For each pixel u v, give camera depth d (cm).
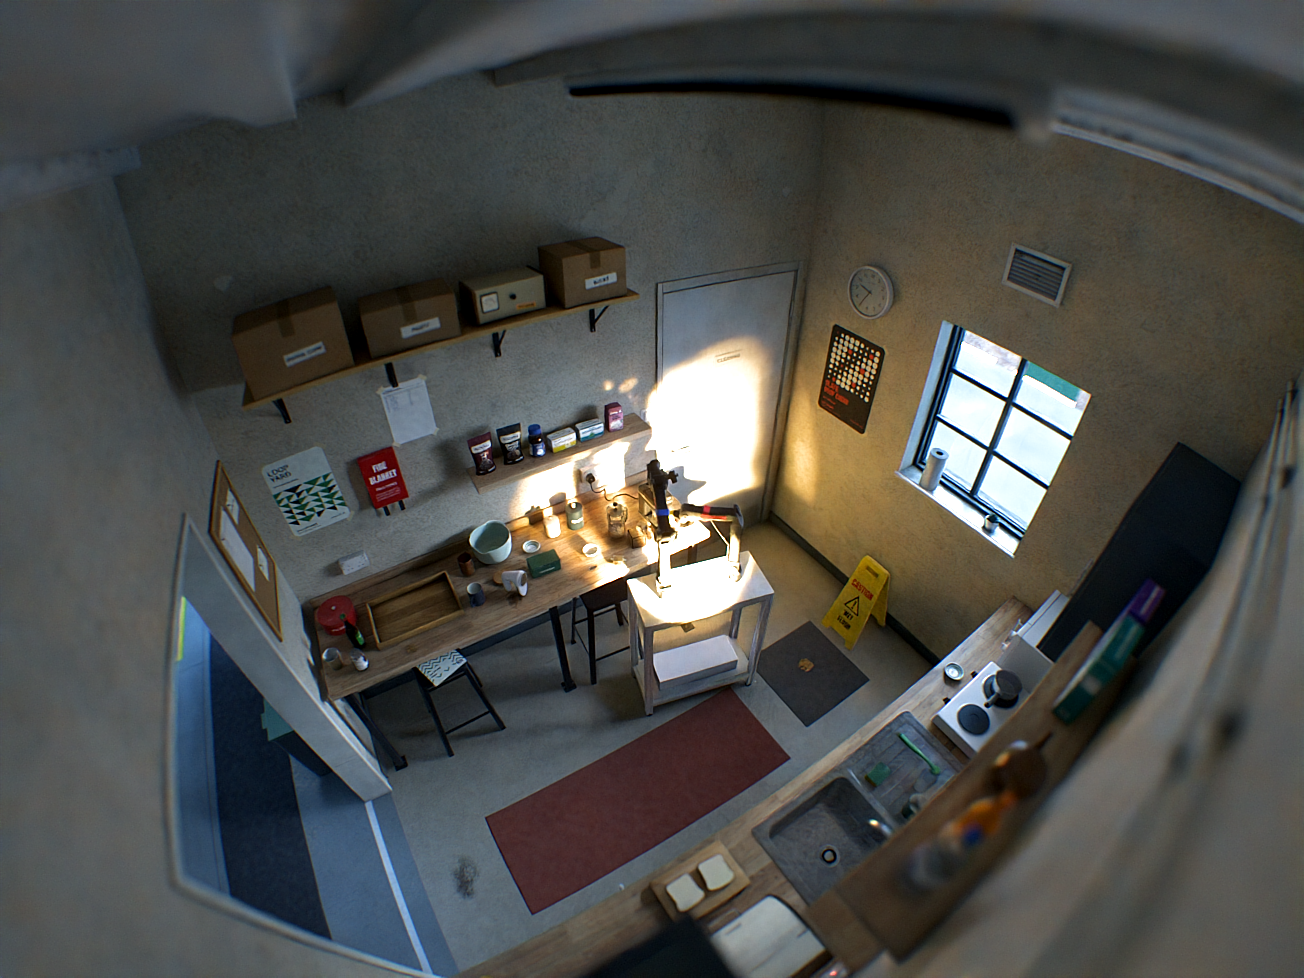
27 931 30.5
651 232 255.3
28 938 30.0
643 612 270.0
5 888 30.8
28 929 30.9
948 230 233.1
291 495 227.9
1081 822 68.0
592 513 324.0
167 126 103.4
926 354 273.5
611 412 291.2
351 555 262.0
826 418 358.9
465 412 257.5
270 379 172.0
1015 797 104.6
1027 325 217.4
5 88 21.9
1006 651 226.5
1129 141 91.8
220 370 181.6
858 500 359.0
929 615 333.8
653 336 292.5
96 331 104.7
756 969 135.0
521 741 306.7
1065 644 169.6
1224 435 152.8
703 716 320.2
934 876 84.9
